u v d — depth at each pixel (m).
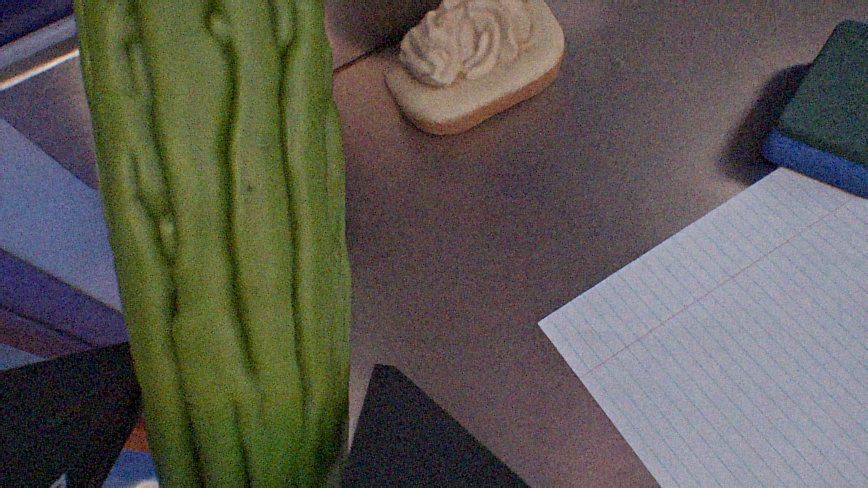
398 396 0.095
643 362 0.292
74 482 0.083
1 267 0.444
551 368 0.298
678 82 0.373
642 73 0.381
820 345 0.283
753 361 0.284
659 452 0.271
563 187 0.349
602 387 0.289
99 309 0.537
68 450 0.079
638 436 0.276
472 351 0.309
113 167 0.075
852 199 0.316
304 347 0.084
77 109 0.351
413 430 0.084
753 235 0.315
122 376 0.091
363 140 0.391
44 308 0.501
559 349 0.302
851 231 0.308
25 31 0.332
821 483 0.256
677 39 0.390
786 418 0.270
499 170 0.362
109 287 0.530
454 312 0.321
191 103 0.071
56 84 0.333
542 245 0.333
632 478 0.269
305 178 0.080
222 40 0.073
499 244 0.337
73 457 0.081
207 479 0.083
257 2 0.074
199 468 0.088
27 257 0.458
